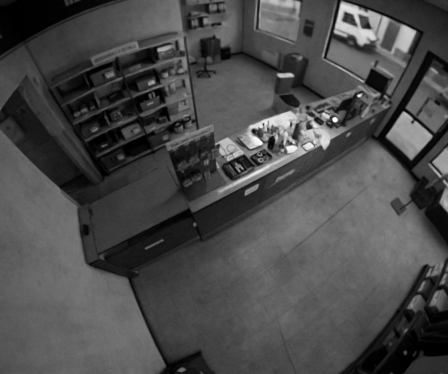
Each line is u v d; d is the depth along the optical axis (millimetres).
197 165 1702
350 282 1993
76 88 2068
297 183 2736
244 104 4077
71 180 3094
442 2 774
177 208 1683
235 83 4663
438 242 2053
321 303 1901
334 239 2336
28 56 1341
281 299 1981
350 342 1576
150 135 3146
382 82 2449
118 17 1715
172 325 1858
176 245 2119
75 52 1743
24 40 1220
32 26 1172
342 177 2898
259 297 2014
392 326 1477
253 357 1630
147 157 3290
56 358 556
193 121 3754
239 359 1627
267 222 2541
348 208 2578
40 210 1087
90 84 2048
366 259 2128
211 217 1982
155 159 3252
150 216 1646
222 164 1889
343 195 2708
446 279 1247
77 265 1258
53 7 1173
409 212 2436
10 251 658
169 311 1950
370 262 2097
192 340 1763
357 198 2662
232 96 4284
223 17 4701
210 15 4493
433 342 767
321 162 2653
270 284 2090
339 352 1533
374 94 2471
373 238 2279
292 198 2726
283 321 1835
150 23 1984
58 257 1072
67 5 1256
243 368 1564
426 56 1687
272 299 1989
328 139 2104
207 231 2237
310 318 1819
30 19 1098
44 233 1033
